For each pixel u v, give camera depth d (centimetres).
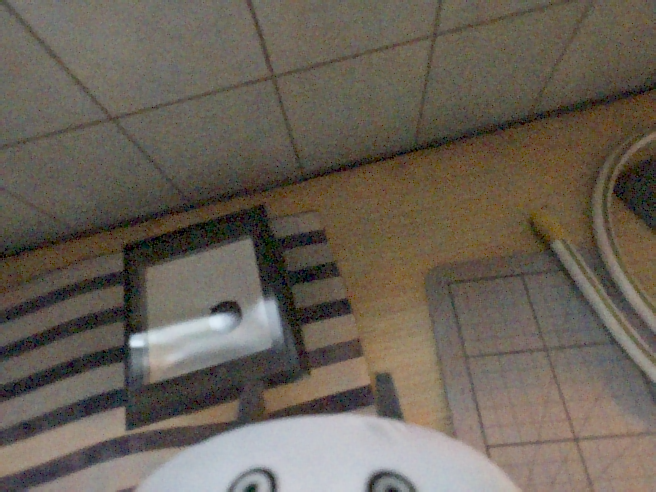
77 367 25.0
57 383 24.7
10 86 17.9
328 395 22.4
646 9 22.7
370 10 18.6
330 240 27.1
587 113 29.4
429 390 22.1
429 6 19.2
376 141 28.3
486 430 20.6
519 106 28.4
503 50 23.0
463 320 23.3
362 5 18.3
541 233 24.4
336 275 25.7
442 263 25.0
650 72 28.4
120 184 26.0
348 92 23.2
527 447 20.0
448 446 5.5
